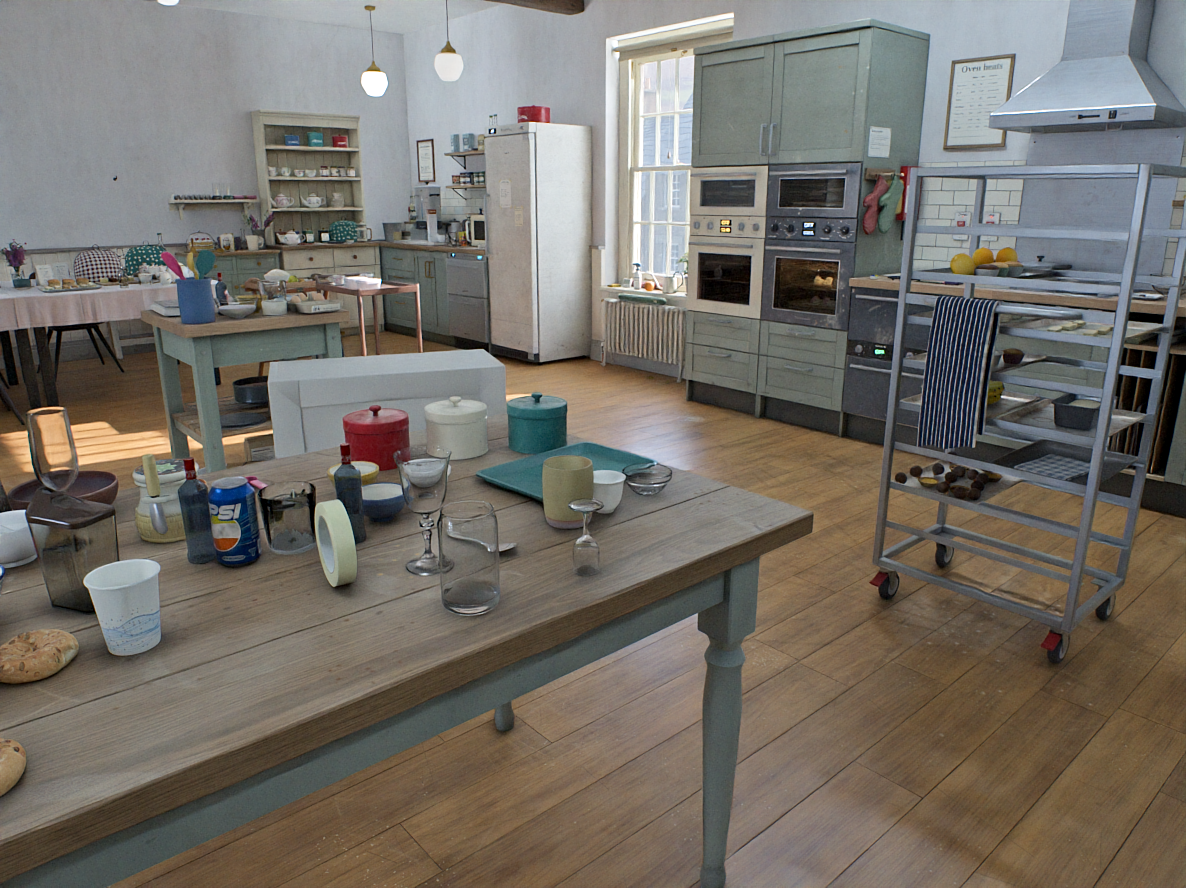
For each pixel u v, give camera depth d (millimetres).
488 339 7135
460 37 7708
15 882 755
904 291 2514
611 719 2169
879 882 1640
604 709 2211
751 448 4530
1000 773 1953
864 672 2381
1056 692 2275
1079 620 2364
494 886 1635
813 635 2585
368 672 924
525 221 6450
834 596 2840
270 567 1188
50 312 5188
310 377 2646
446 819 1814
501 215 6670
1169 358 3580
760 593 2863
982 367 2301
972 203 4485
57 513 1023
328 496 1474
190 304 2807
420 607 1073
